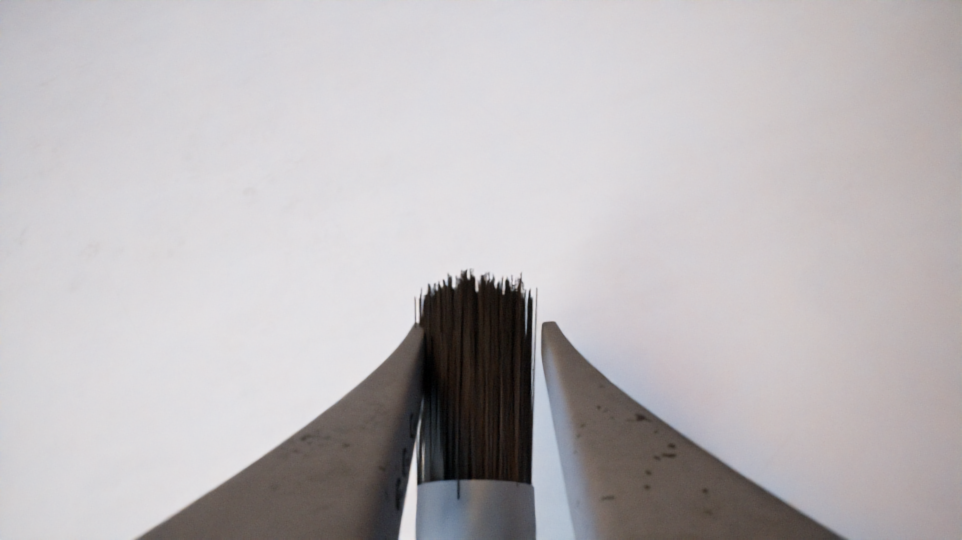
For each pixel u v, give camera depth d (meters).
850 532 0.205
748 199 0.266
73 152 0.371
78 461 0.276
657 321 0.250
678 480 0.096
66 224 0.345
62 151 0.374
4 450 0.287
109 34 0.418
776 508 0.089
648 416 0.116
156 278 0.314
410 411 0.126
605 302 0.259
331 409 0.120
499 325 0.154
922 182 0.254
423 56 0.346
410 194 0.305
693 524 0.086
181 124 0.362
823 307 0.239
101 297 0.316
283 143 0.338
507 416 0.145
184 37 0.399
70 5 0.443
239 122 0.353
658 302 0.254
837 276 0.244
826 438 0.219
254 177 0.332
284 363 0.277
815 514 0.209
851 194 0.258
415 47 0.351
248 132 0.348
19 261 0.340
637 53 0.315
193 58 0.388
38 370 0.304
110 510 0.263
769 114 0.283
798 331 0.237
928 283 0.235
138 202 0.341
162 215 0.333
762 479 0.217
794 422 0.223
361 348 0.273
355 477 0.098
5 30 0.446
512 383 0.151
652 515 0.088
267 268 0.303
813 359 0.231
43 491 0.273
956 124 0.262
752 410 0.228
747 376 0.234
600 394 0.125
